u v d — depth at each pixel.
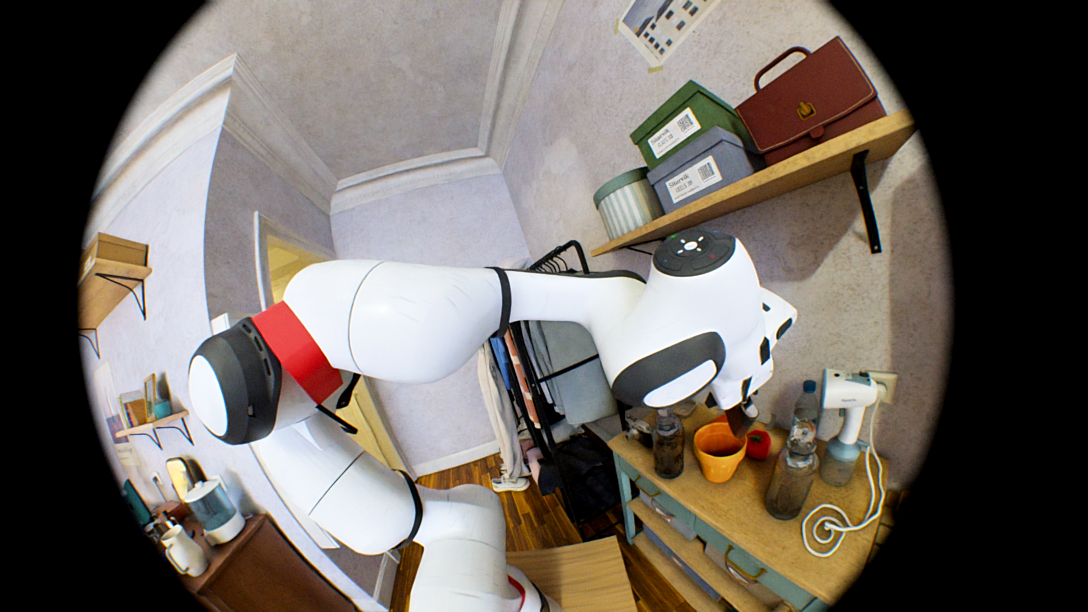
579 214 1.185
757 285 0.122
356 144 1.221
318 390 0.157
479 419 1.947
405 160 1.644
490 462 1.815
